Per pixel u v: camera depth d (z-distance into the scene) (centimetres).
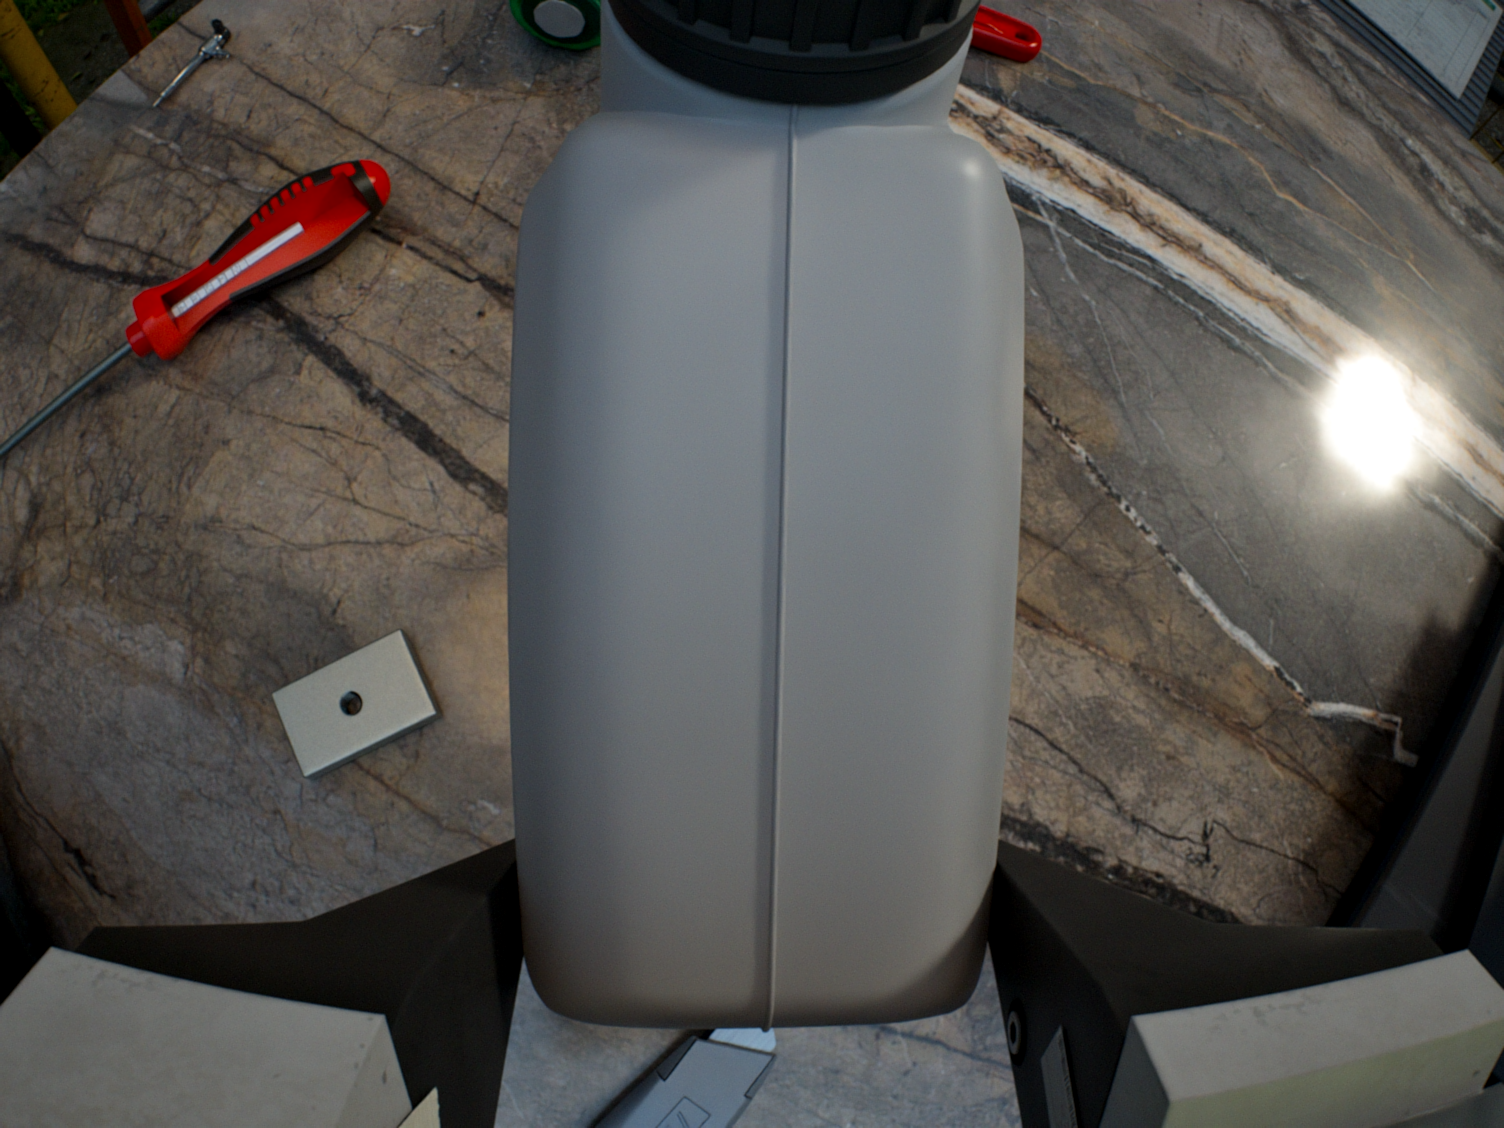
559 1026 28.7
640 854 10.4
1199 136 40.3
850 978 10.7
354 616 31.5
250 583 31.4
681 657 10.2
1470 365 38.8
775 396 10.0
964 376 10.3
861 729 10.4
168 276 34.2
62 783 28.7
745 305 9.9
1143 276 37.7
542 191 10.7
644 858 10.4
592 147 9.8
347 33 38.0
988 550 10.7
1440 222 41.1
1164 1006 7.9
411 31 38.2
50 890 27.6
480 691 31.3
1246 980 8.1
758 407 10.0
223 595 31.2
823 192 9.9
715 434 10.0
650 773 10.3
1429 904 27.3
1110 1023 7.9
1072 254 37.6
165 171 35.5
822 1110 28.7
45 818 28.3
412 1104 7.7
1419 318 39.1
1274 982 8.0
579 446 10.1
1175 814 32.2
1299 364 37.5
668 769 10.3
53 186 34.9
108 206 34.8
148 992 7.0
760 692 10.3
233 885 28.7
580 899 10.6
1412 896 27.3
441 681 31.2
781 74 9.1
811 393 10.1
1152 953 8.9
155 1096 5.8
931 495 10.3
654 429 10.0
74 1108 5.4
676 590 10.1
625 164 9.8
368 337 34.1
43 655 29.8
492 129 37.0
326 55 37.6
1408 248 40.2
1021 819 31.7
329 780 30.0
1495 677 29.7
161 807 29.0
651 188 9.8
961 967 11.3
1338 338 38.1
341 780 30.1
